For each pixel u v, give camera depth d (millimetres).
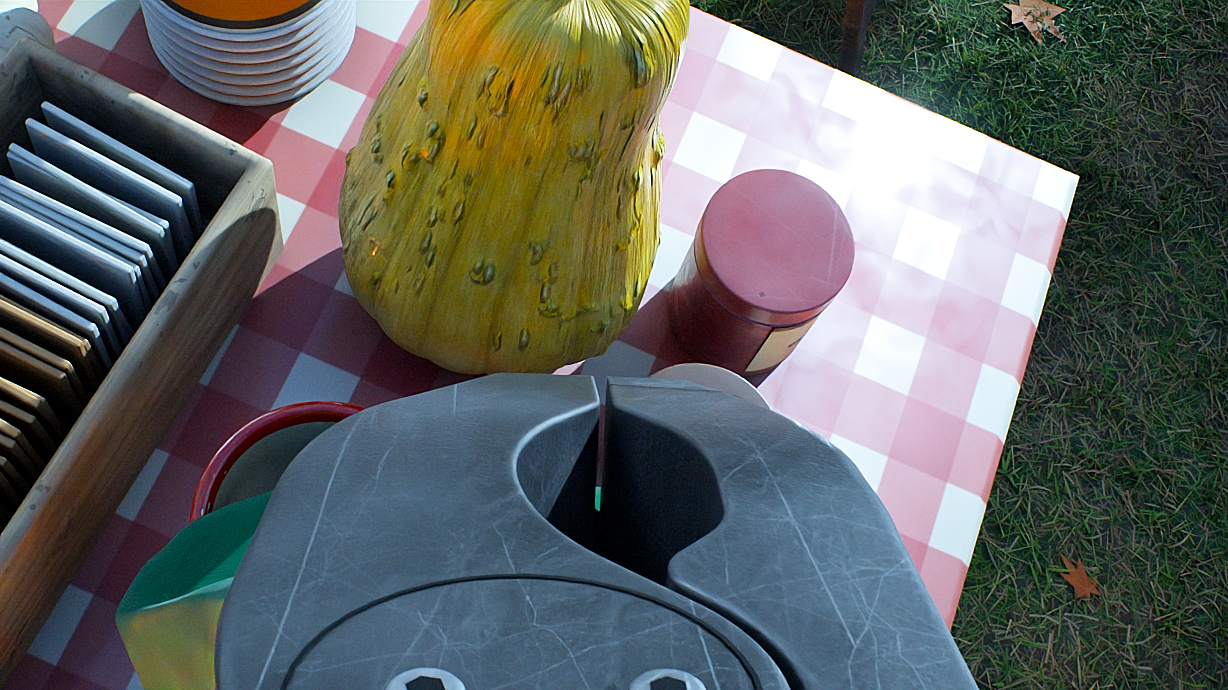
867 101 667
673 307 598
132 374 487
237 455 442
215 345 562
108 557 534
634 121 412
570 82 388
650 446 171
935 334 628
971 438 613
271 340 576
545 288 488
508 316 503
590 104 397
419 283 499
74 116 552
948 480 604
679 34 399
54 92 541
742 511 140
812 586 126
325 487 140
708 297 555
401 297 511
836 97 665
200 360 553
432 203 463
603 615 120
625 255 496
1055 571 1565
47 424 502
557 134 410
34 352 486
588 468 180
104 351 513
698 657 114
